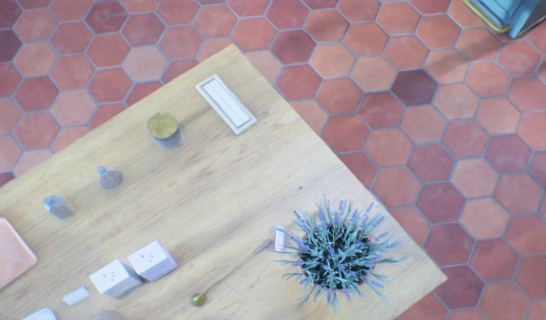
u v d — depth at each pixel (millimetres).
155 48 2551
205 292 1476
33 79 2516
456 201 2338
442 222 2315
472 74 2498
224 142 1591
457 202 2337
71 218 1535
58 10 2614
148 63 2531
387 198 2345
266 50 2543
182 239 1516
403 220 2318
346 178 1558
